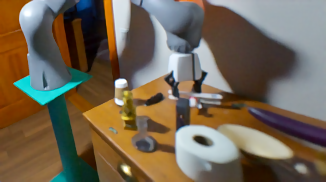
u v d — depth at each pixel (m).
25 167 1.870
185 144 0.577
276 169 0.609
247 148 0.642
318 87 0.720
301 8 0.679
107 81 2.824
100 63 3.344
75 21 2.787
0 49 2.165
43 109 2.555
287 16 0.697
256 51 0.766
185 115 0.648
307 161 0.630
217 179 0.551
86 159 1.803
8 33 2.158
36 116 2.478
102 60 3.425
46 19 0.991
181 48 0.782
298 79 0.733
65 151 1.324
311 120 0.730
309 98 0.740
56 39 2.432
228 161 0.529
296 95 0.751
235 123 0.727
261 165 0.615
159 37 1.087
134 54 1.294
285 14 0.698
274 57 0.743
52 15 1.057
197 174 0.570
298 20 0.689
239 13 0.764
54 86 1.092
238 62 0.815
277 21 0.711
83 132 2.088
